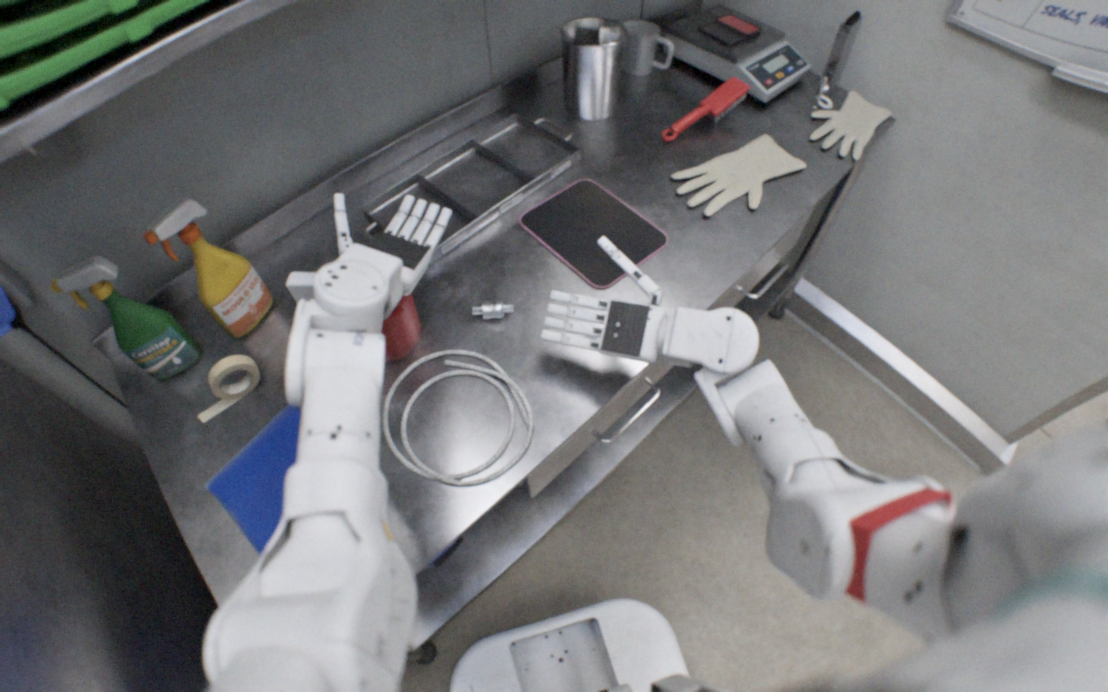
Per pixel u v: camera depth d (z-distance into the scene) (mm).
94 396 897
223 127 793
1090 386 1125
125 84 410
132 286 838
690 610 1405
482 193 1012
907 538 298
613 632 1057
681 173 1019
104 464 780
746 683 1285
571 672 1149
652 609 1085
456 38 1011
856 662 1282
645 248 925
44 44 409
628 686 785
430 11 925
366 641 313
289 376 473
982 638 96
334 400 465
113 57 408
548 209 982
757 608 1395
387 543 409
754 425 570
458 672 1020
